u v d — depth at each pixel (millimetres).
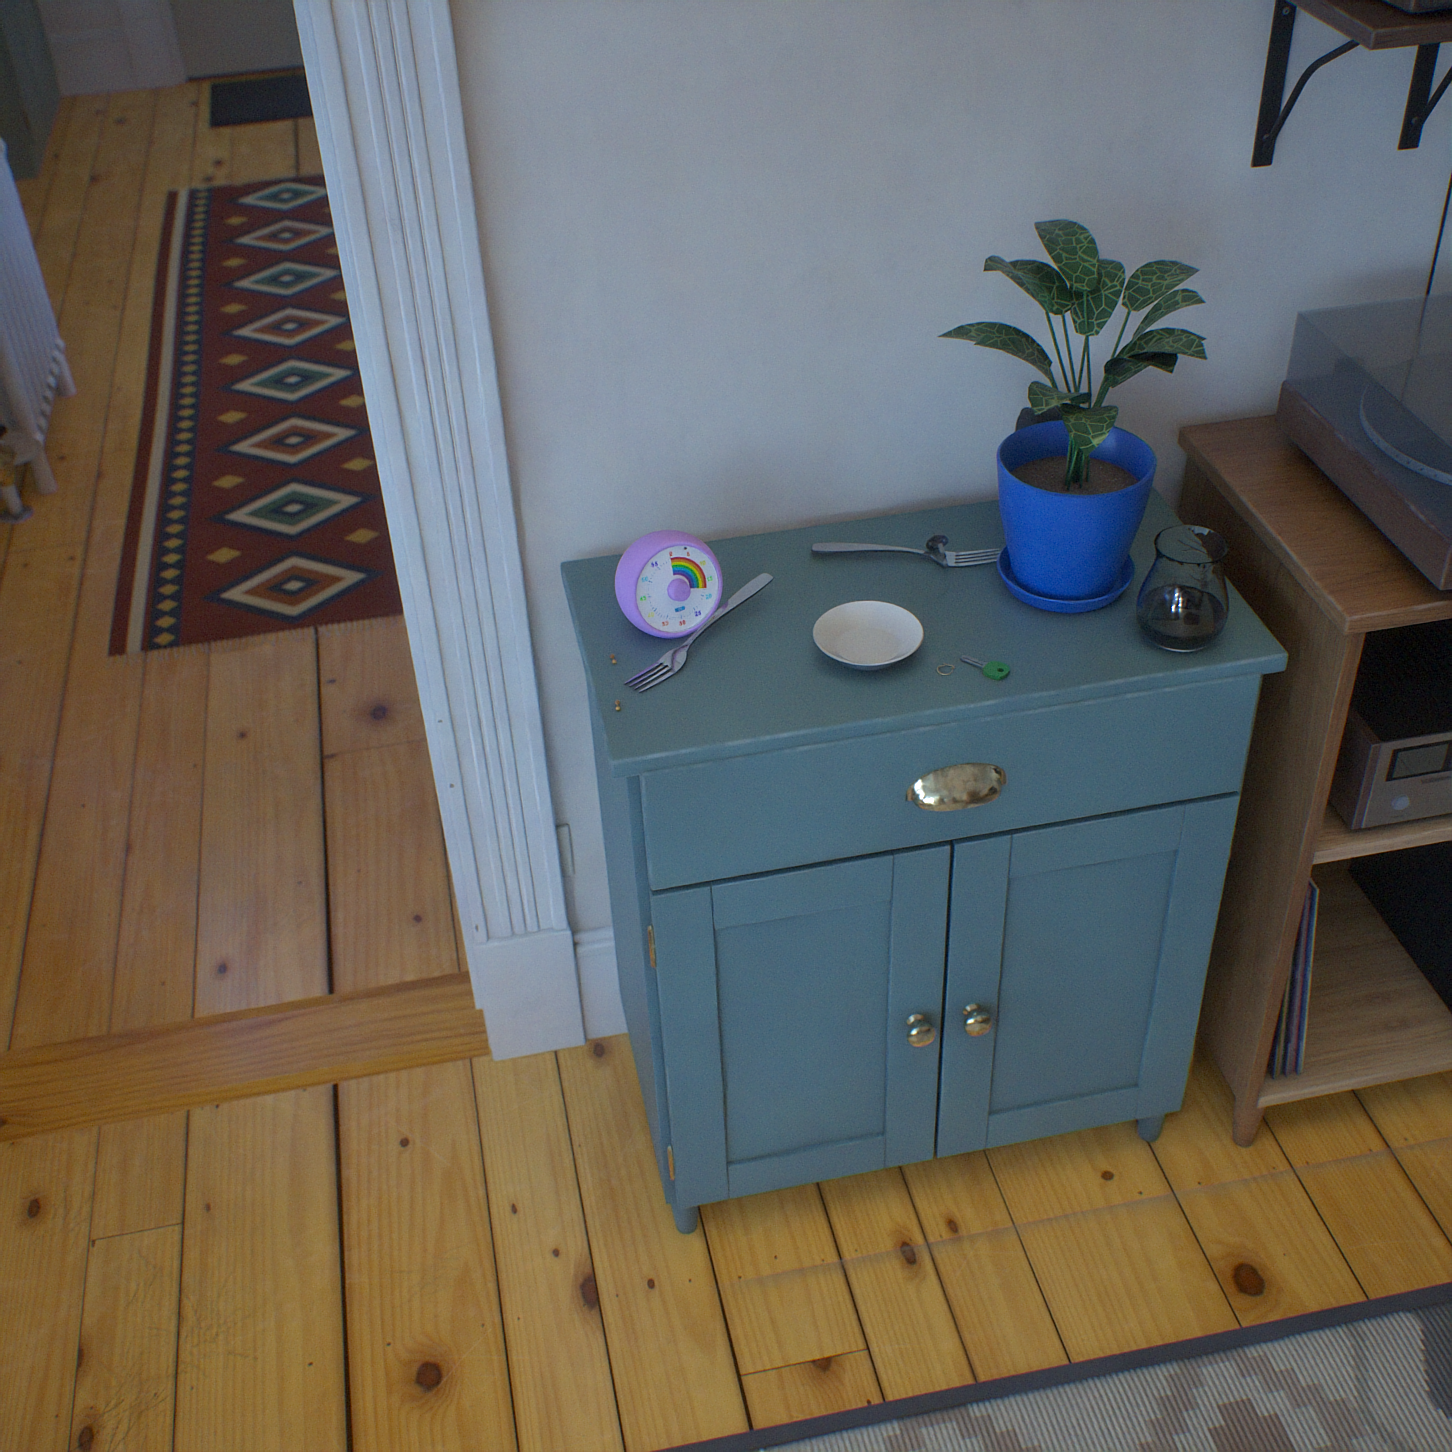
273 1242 2107
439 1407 1927
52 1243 2119
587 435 1820
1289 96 1753
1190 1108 2214
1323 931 2301
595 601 1812
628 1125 2227
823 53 1632
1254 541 1831
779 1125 1968
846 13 1614
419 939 2508
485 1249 2088
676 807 1644
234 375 3962
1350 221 1853
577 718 2038
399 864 2637
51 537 3436
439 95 1568
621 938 2079
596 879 2196
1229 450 1889
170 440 3727
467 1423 1911
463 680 1950
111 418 3827
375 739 2883
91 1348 2002
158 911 2576
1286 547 1734
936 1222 2093
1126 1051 2016
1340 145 1798
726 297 1759
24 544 3419
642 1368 1955
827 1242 2077
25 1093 2302
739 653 1729
